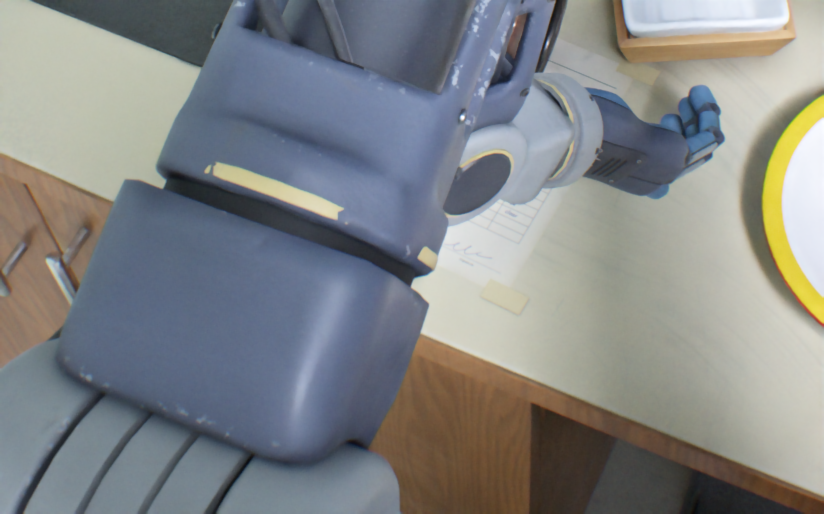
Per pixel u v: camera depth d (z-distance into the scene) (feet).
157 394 1.303
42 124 3.428
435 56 1.490
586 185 3.235
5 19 3.629
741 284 3.061
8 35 3.597
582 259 3.124
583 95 2.694
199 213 1.339
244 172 1.340
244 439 1.278
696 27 3.283
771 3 3.338
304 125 1.380
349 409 1.315
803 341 2.971
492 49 1.619
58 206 3.699
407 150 1.372
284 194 1.329
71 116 3.437
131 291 1.329
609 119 2.747
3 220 4.006
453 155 1.479
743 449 2.840
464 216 2.546
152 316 1.318
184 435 1.298
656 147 2.814
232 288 1.308
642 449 5.379
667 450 2.909
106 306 1.330
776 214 2.982
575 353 2.993
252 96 1.392
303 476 1.272
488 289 3.094
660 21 3.399
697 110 3.036
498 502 3.913
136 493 1.240
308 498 1.249
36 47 3.569
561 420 3.766
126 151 3.367
